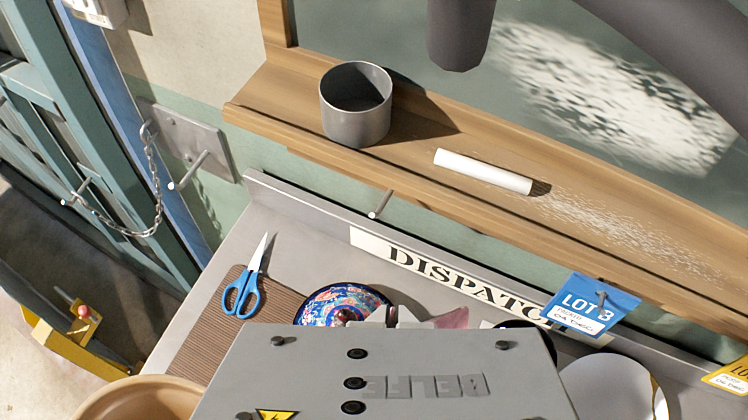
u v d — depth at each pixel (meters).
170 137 0.816
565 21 0.328
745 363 0.485
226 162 0.791
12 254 1.676
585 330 0.593
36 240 1.715
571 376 0.651
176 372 0.654
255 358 0.196
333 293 0.677
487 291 0.691
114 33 0.645
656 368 0.654
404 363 0.195
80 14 0.576
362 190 0.688
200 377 0.653
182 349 0.672
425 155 0.450
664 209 0.412
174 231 1.153
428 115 0.465
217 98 0.665
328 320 0.639
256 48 0.543
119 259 1.584
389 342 0.211
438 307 0.723
